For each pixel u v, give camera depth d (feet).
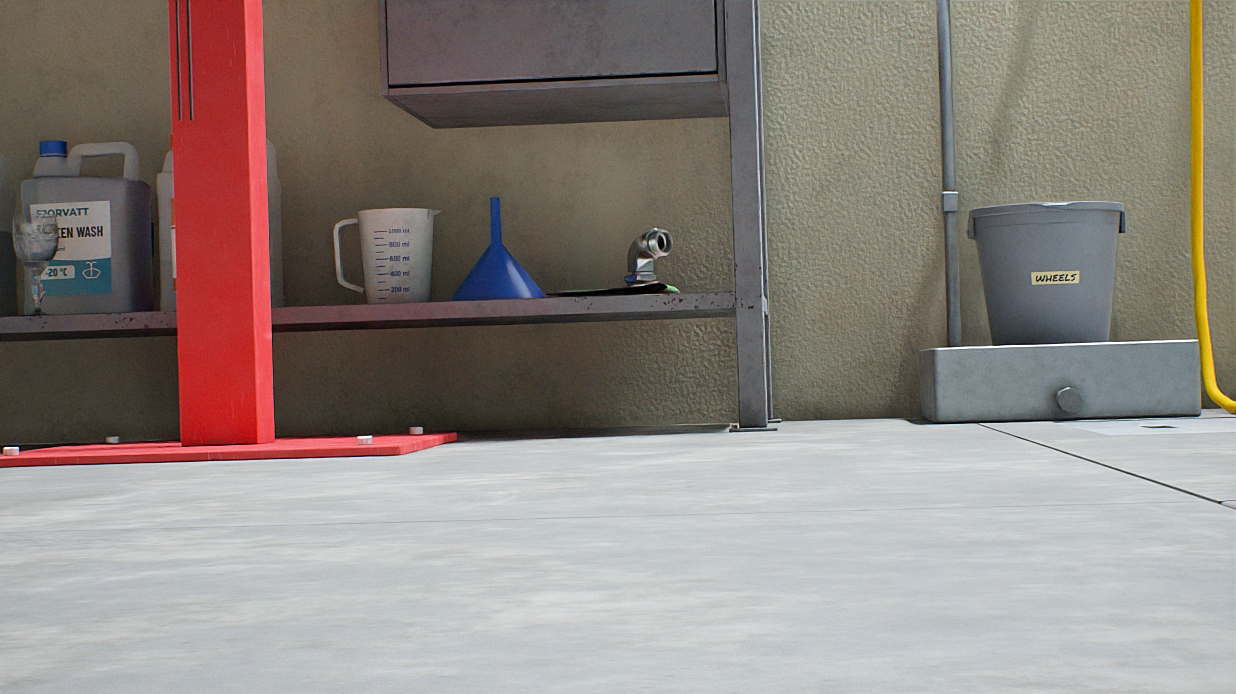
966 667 2.026
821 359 11.647
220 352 8.968
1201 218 10.875
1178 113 11.497
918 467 5.986
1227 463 5.669
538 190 11.790
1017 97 11.571
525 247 11.793
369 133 11.875
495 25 10.100
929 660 2.082
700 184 11.714
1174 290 11.488
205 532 4.240
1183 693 1.829
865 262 11.632
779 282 11.671
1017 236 10.451
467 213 11.823
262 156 9.217
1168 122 11.501
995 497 4.553
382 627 2.507
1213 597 2.546
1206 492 4.498
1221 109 11.477
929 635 2.273
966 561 3.107
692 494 5.019
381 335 11.857
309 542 3.885
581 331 11.761
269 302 9.264
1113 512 4.001
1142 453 6.417
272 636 2.452
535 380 11.780
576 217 11.771
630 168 11.748
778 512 4.312
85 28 12.021
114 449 8.881
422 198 11.846
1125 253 11.513
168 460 8.263
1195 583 2.708
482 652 2.250
